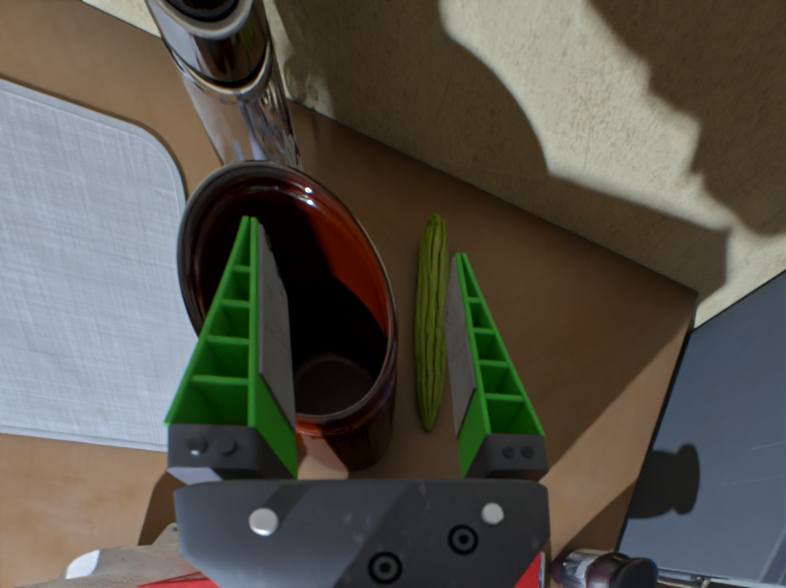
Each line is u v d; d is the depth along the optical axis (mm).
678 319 311
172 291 218
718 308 324
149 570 215
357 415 160
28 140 181
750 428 286
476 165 225
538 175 227
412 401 281
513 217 250
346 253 151
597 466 348
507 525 58
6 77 174
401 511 54
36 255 197
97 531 260
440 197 235
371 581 51
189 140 197
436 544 54
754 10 150
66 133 184
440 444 300
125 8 172
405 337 262
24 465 234
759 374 282
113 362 223
